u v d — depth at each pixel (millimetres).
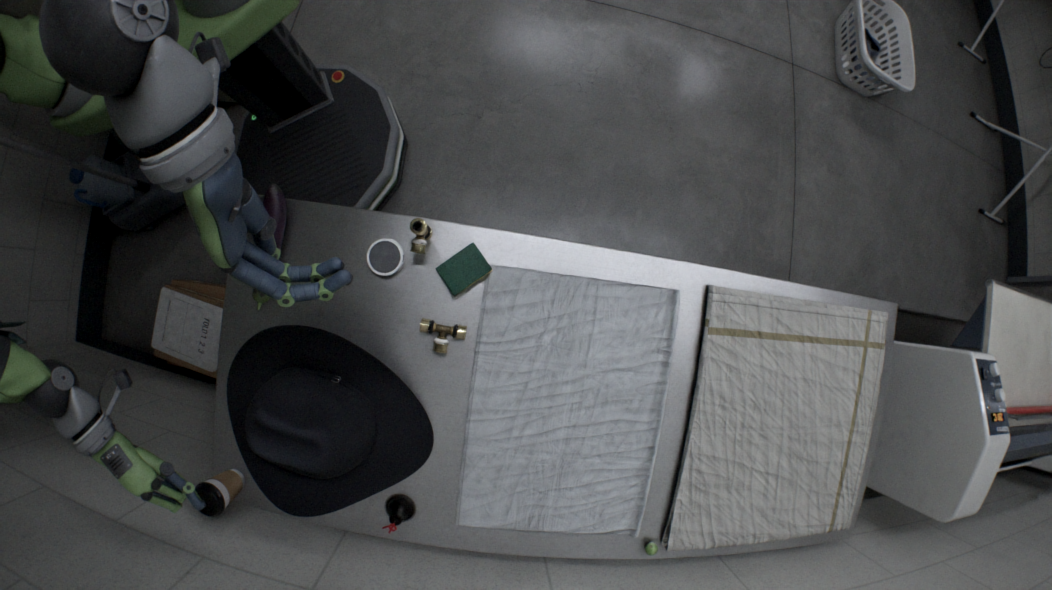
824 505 751
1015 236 1844
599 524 709
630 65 1662
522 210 1593
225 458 654
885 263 1756
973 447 630
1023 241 1780
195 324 1236
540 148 1610
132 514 518
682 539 710
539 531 700
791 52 1753
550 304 718
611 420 719
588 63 1645
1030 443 691
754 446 741
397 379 666
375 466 655
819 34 1782
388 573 604
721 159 1681
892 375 921
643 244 1631
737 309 748
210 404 1124
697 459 729
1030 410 679
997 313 731
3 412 591
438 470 692
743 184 1687
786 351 755
